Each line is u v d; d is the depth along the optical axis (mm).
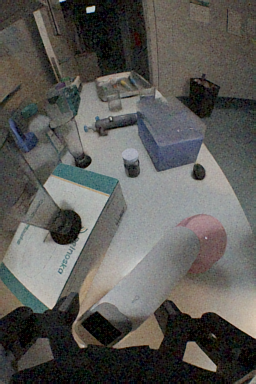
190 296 166
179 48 1227
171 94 1874
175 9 717
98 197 166
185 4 625
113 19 2053
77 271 141
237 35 857
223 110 1858
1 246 235
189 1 570
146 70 2037
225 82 1652
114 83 518
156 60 1381
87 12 2587
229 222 210
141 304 91
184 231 126
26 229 156
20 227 159
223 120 1715
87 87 579
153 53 1290
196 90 1506
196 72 1544
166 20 876
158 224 228
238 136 1527
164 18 852
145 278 103
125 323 82
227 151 1416
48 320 57
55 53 593
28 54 520
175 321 66
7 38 282
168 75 1595
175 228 128
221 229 156
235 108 1895
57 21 540
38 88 707
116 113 403
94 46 4553
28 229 156
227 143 1478
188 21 853
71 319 79
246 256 176
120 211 218
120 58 3193
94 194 169
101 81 592
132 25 1574
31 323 54
